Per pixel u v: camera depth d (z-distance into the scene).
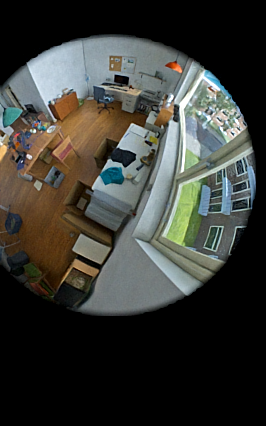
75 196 1.649
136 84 2.140
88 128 2.470
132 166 1.275
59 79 1.618
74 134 2.391
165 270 0.225
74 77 1.974
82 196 1.846
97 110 2.794
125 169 1.258
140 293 0.189
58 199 1.805
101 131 2.432
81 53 1.279
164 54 0.827
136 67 1.560
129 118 2.669
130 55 1.216
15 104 2.142
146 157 1.275
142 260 0.387
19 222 1.432
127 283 0.313
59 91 1.957
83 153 2.182
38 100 1.747
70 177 1.976
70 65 1.462
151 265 0.298
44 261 1.260
